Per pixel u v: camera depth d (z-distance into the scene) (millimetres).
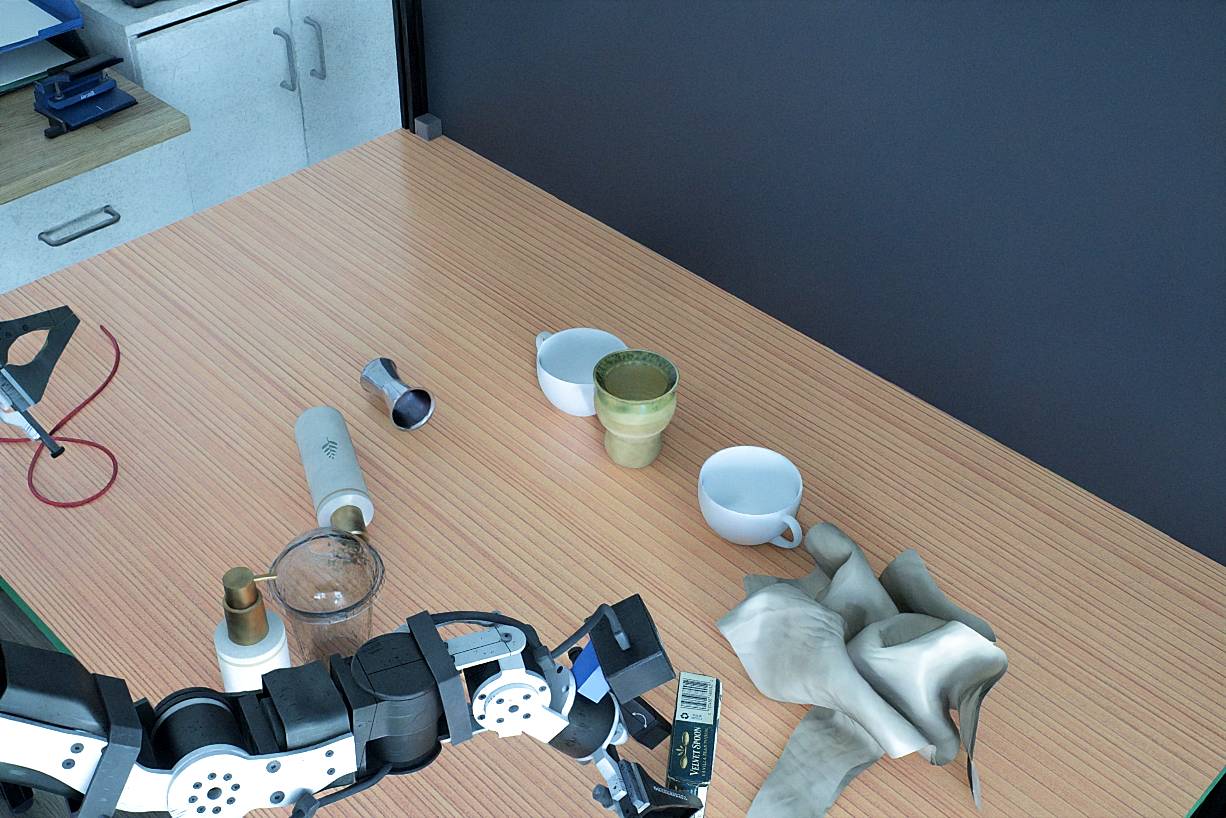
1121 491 1471
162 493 1467
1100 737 1255
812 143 1562
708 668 1305
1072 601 1380
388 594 1366
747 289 1744
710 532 1442
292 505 1458
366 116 2805
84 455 1510
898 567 1323
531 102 1884
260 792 931
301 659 1301
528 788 1199
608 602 1365
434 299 1746
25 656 878
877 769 1223
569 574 1392
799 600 1240
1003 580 1400
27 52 2365
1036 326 1455
